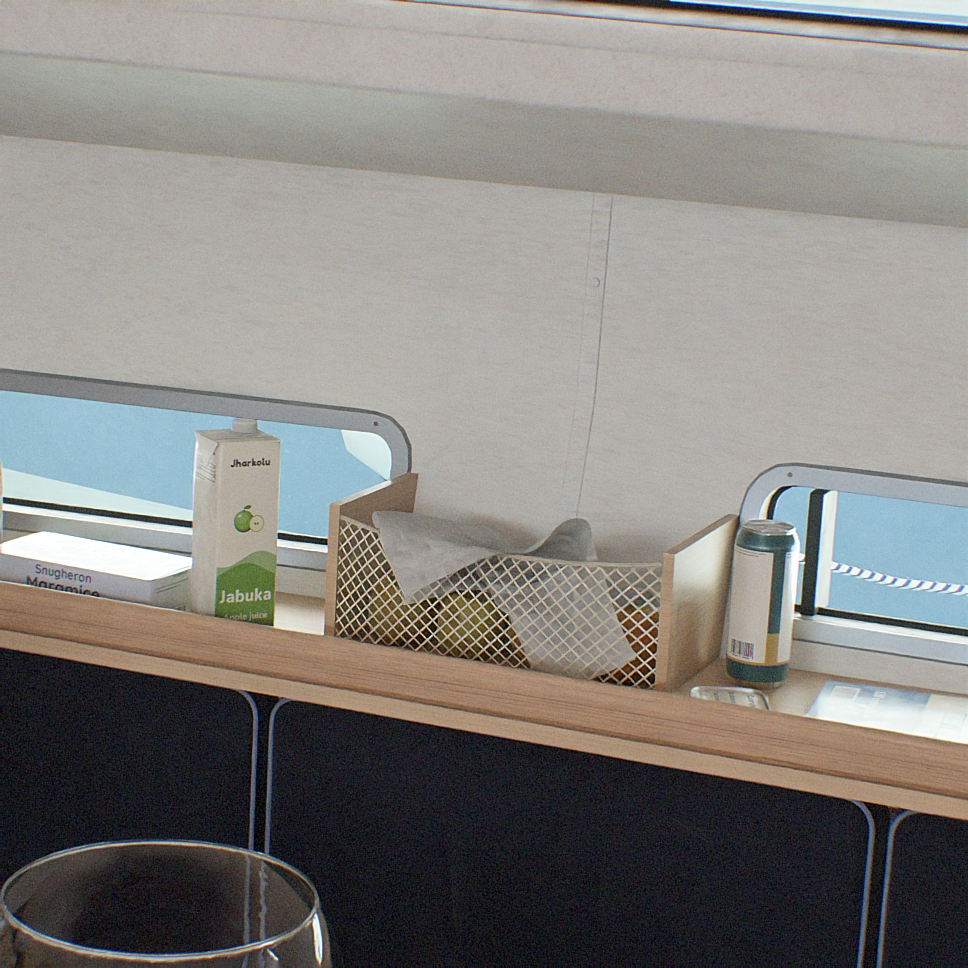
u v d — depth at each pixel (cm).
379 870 255.5
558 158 243.6
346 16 224.6
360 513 269.7
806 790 233.6
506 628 264.7
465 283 281.1
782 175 234.3
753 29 213.3
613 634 253.1
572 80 220.9
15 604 264.4
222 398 290.7
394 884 255.0
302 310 288.3
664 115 219.5
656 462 274.4
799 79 214.1
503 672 243.8
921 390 264.8
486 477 280.6
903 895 234.6
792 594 257.8
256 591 262.6
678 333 273.2
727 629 270.5
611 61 218.9
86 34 234.9
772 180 237.1
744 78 215.6
